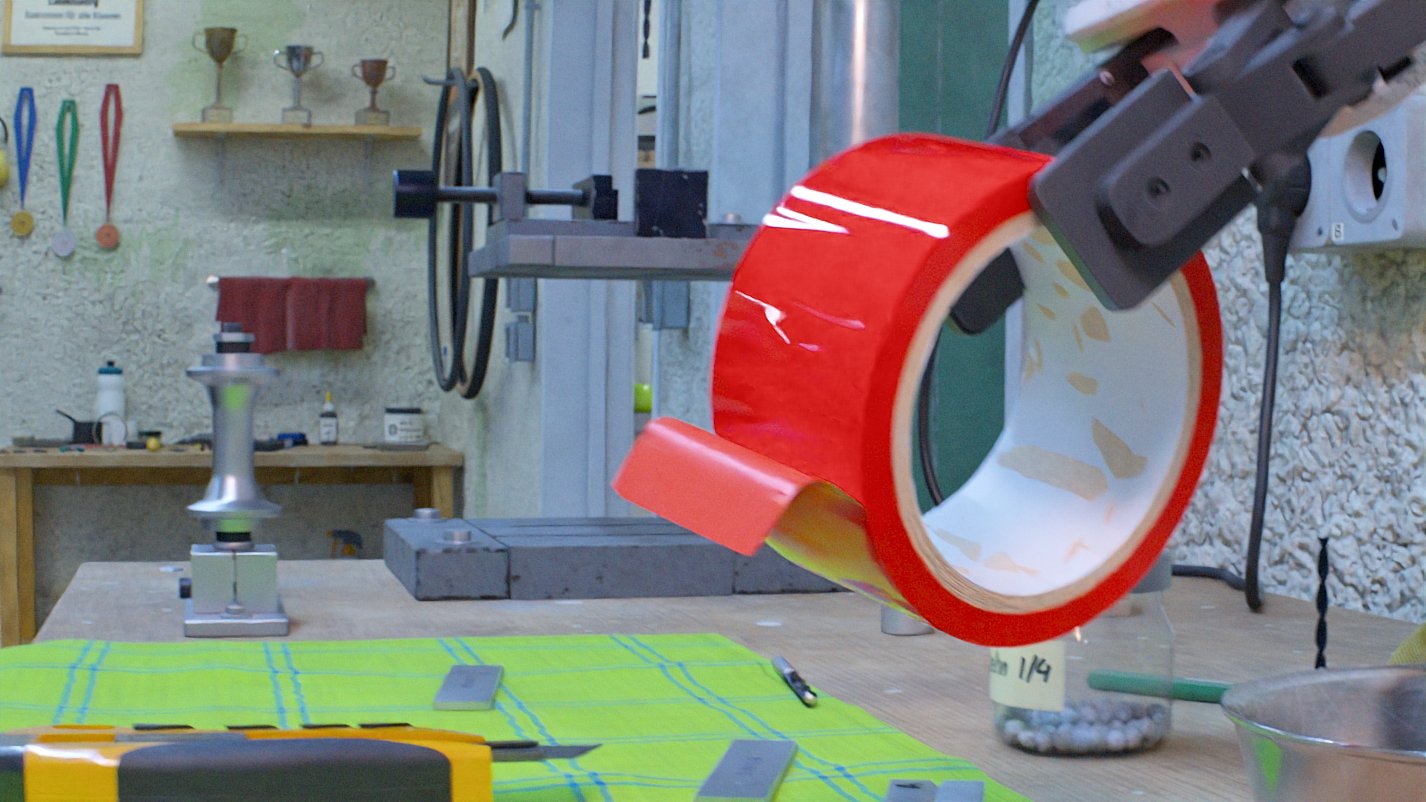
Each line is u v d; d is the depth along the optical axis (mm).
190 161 4916
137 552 4907
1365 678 565
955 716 733
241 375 912
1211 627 994
